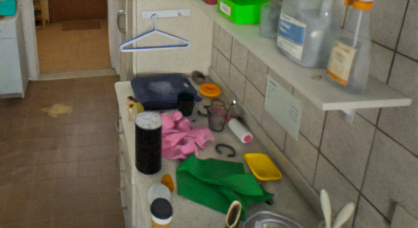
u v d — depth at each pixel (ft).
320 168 3.541
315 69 2.948
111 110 10.369
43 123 9.876
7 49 10.581
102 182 7.735
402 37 2.567
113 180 7.779
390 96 2.536
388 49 2.687
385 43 2.706
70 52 14.532
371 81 2.740
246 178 3.836
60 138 9.219
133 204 5.157
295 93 3.860
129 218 5.855
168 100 5.326
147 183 3.987
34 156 8.607
